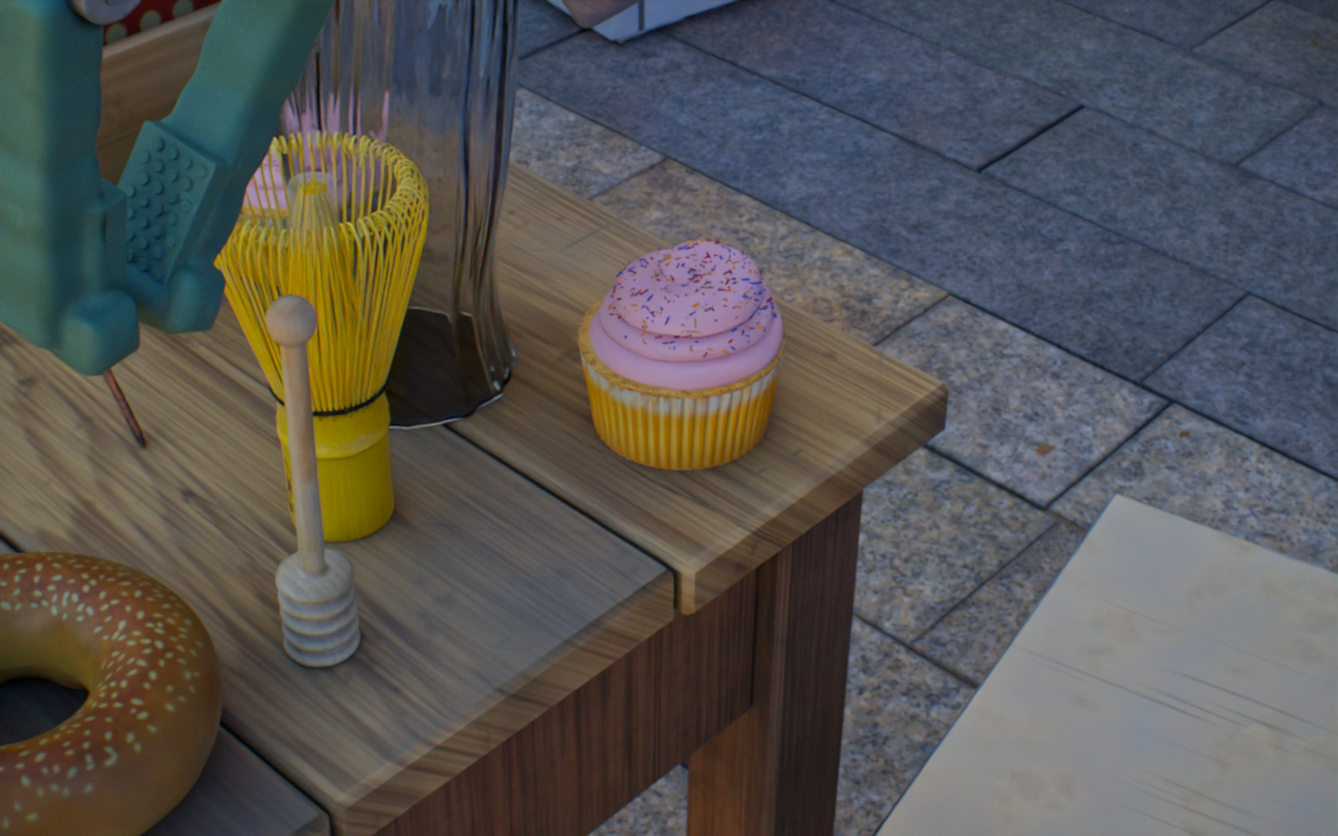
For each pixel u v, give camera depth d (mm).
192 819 490
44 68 375
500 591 565
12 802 450
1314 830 709
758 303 603
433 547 579
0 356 646
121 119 706
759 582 672
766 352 604
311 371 540
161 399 631
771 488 608
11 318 421
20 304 416
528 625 554
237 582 563
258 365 649
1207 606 807
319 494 517
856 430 633
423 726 520
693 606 585
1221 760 737
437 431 624
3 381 635
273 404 632
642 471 612
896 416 640
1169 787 725
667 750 667
